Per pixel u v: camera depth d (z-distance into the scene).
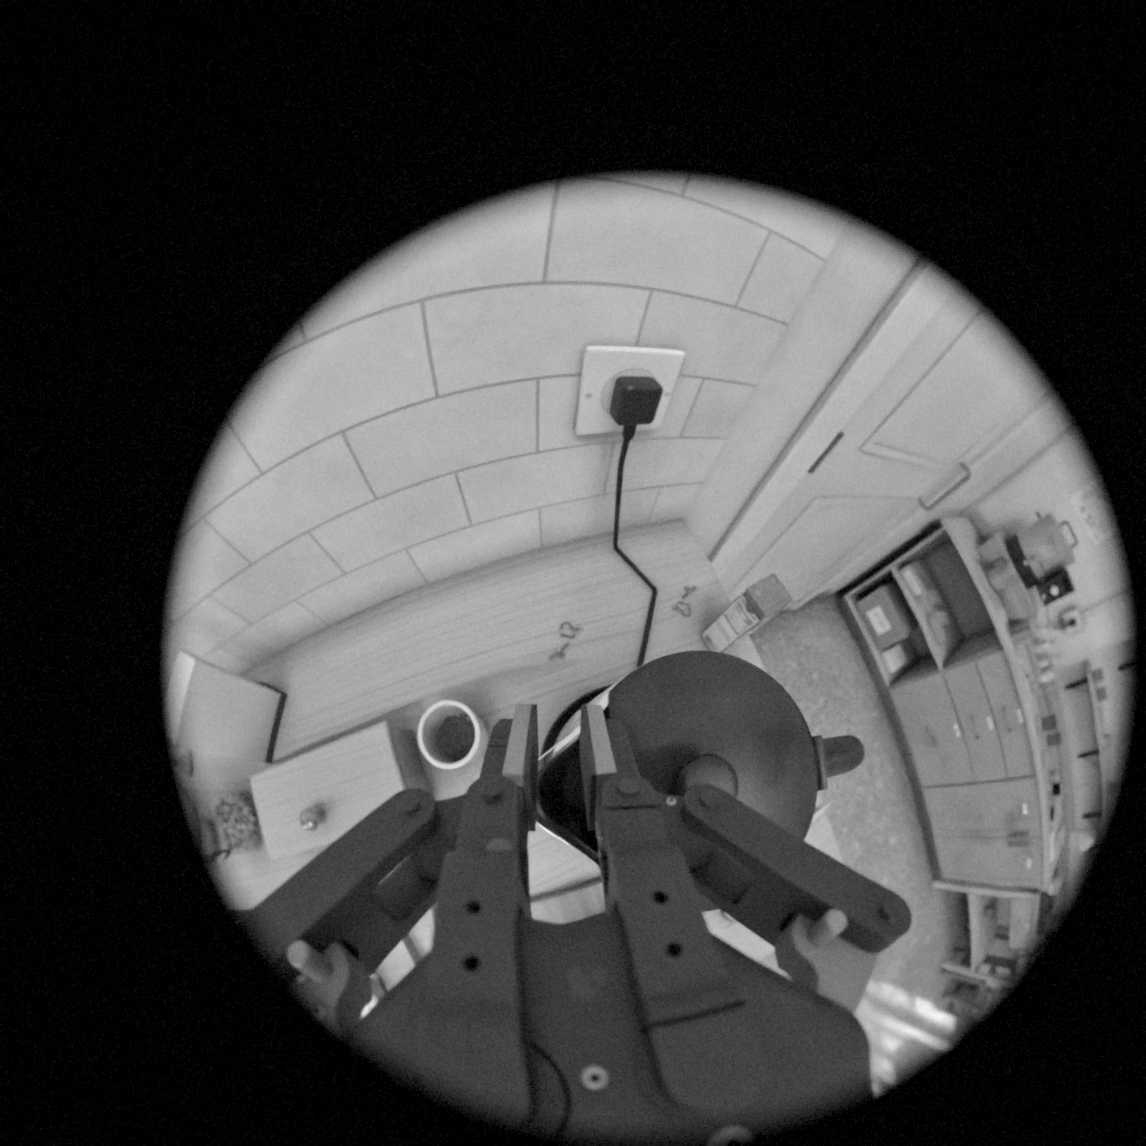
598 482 0.319
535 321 0.133
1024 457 0.634
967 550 0.931
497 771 0.076
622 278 0.121
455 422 0.180
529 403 0.196
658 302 0.145
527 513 0.316
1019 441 0.490
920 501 0.757
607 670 0.361
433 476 0.214
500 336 0.134
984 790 1.029
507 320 0.125
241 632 0.186
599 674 0.358
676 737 0.128
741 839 0.061
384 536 0.237
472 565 0.350
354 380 0.104
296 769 0.190
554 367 0.175
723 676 0.143
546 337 0.148
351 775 0.209
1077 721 0.734
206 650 0.155
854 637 1.720
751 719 0.138
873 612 1.546
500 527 0.316
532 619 0.357
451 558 0.319
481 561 0.352
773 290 0.143
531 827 0.080
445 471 0.216
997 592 0.890
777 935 0.055
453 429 0.184
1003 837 0.909
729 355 0.207
